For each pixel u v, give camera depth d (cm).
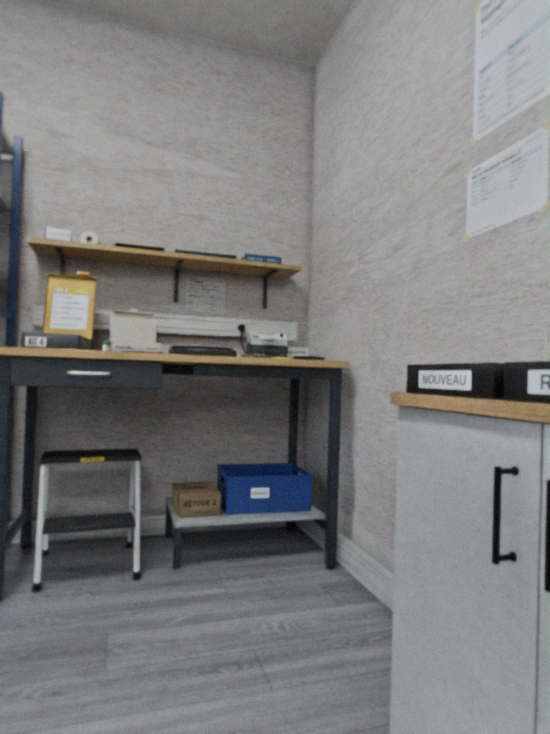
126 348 210.9
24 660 135.6
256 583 190.8
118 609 166.4
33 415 220.8
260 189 265.9
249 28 247.9
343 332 228.2
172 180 251.6
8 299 220.6
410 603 96.3
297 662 138.9
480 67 143.5
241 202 262.7
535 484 68.2
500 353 131.9
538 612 67.3
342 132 237.5
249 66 264.5
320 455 249.5
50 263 233.9
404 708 97.0
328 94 256.5
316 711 118.7
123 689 124.6
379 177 200.2
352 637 153.2
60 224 235.4
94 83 240.4
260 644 147.6
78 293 217.9
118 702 119.7
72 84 237.4
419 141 173.1
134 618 160.7
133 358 180.1
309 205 274.6
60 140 235.6
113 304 242.5
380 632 156.8
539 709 66.2
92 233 225.6
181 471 252.2
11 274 221.0
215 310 257.6
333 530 207.3
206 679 129.8
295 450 258.9
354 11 229.2
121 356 178.8
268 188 267.3
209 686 126.9
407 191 179.4
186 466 253.0
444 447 87.8
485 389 78.0
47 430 233.1
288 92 271.2
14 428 228.8
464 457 82.6
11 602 168.9
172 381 251.0
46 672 130.6
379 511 190.6
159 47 250.0
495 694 74.0
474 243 143.5
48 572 194.9
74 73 237.7
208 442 256.5
